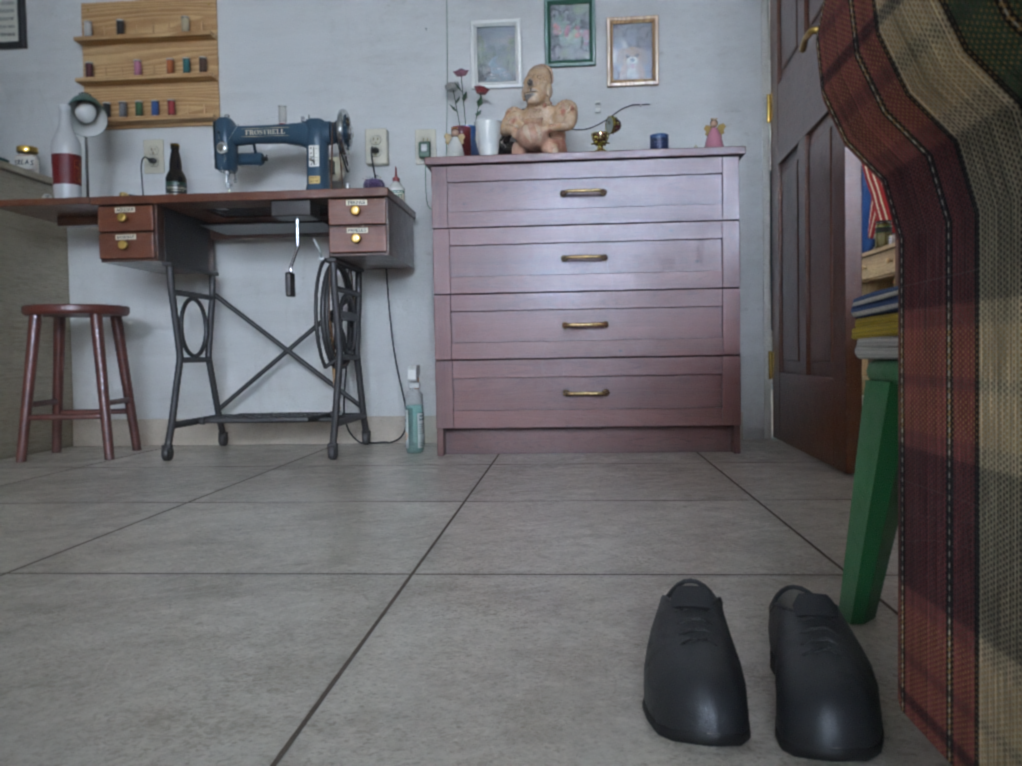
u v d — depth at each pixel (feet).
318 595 3.501
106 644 2.943
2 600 3.509
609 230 7.974
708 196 7.920
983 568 1.387
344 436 9.577
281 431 9.630
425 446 9.124
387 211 7.976
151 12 9.569
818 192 7.210
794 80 7.974
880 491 2.913
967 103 1.282
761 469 6.937
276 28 9.509
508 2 9.306
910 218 1.640
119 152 9.693
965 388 1.441
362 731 2.226
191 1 9.531
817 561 3.916
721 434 8.168
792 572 3.731
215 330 9.681
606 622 3.087
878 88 1.477
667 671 2.196
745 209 9.192
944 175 1.458
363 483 6.555
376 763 2.050
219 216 8.909
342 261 8.346
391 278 9.508
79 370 9.818
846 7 1.517
